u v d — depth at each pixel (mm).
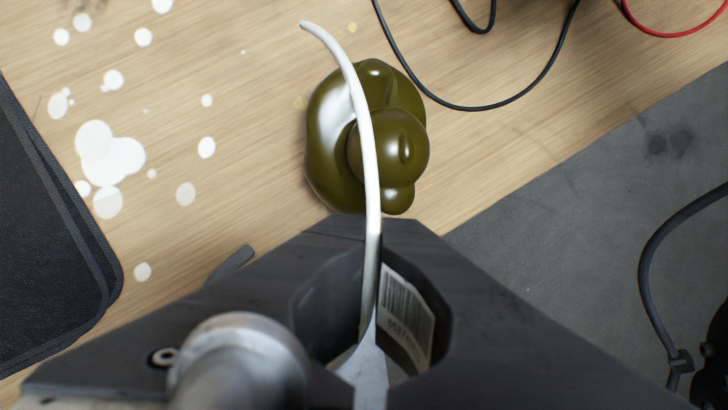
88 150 301
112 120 303
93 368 74
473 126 377
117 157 306
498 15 372
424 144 276
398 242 127
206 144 320
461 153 377
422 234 133
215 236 330
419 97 318
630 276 1635
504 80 380
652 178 1613
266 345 62
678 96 1604
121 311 318
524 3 377
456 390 74
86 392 70
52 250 293
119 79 301
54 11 288
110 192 307
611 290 1618
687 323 1737
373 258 137
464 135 376
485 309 97
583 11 394
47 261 293
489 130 382
